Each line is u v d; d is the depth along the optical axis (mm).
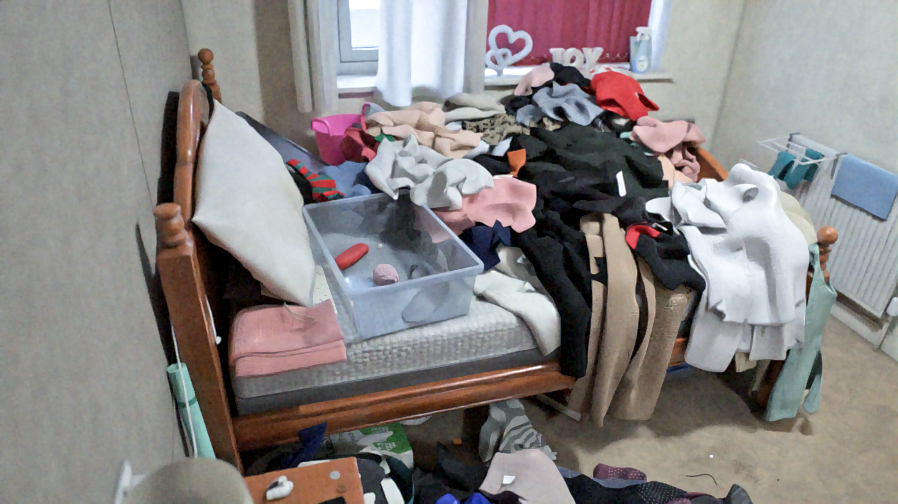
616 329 1788
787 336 2010
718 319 1907
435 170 2128
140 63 1475
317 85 2534
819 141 2808
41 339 707
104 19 1165
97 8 1120
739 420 2207
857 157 2620
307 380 1642
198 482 899
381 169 2141
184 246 1276
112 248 1060
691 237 1998
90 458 813
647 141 2358
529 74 2743
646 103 2622
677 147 2439
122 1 1337
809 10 2758
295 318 1592
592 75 2850
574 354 1804
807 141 2798
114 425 940
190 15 2430
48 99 819
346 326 1707
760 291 1950
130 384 1063
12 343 629
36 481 638
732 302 1911
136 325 1159
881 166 2511
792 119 2947
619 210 1912
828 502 1877
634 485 1787
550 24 3017
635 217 1898
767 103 3091
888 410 2253
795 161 2880
